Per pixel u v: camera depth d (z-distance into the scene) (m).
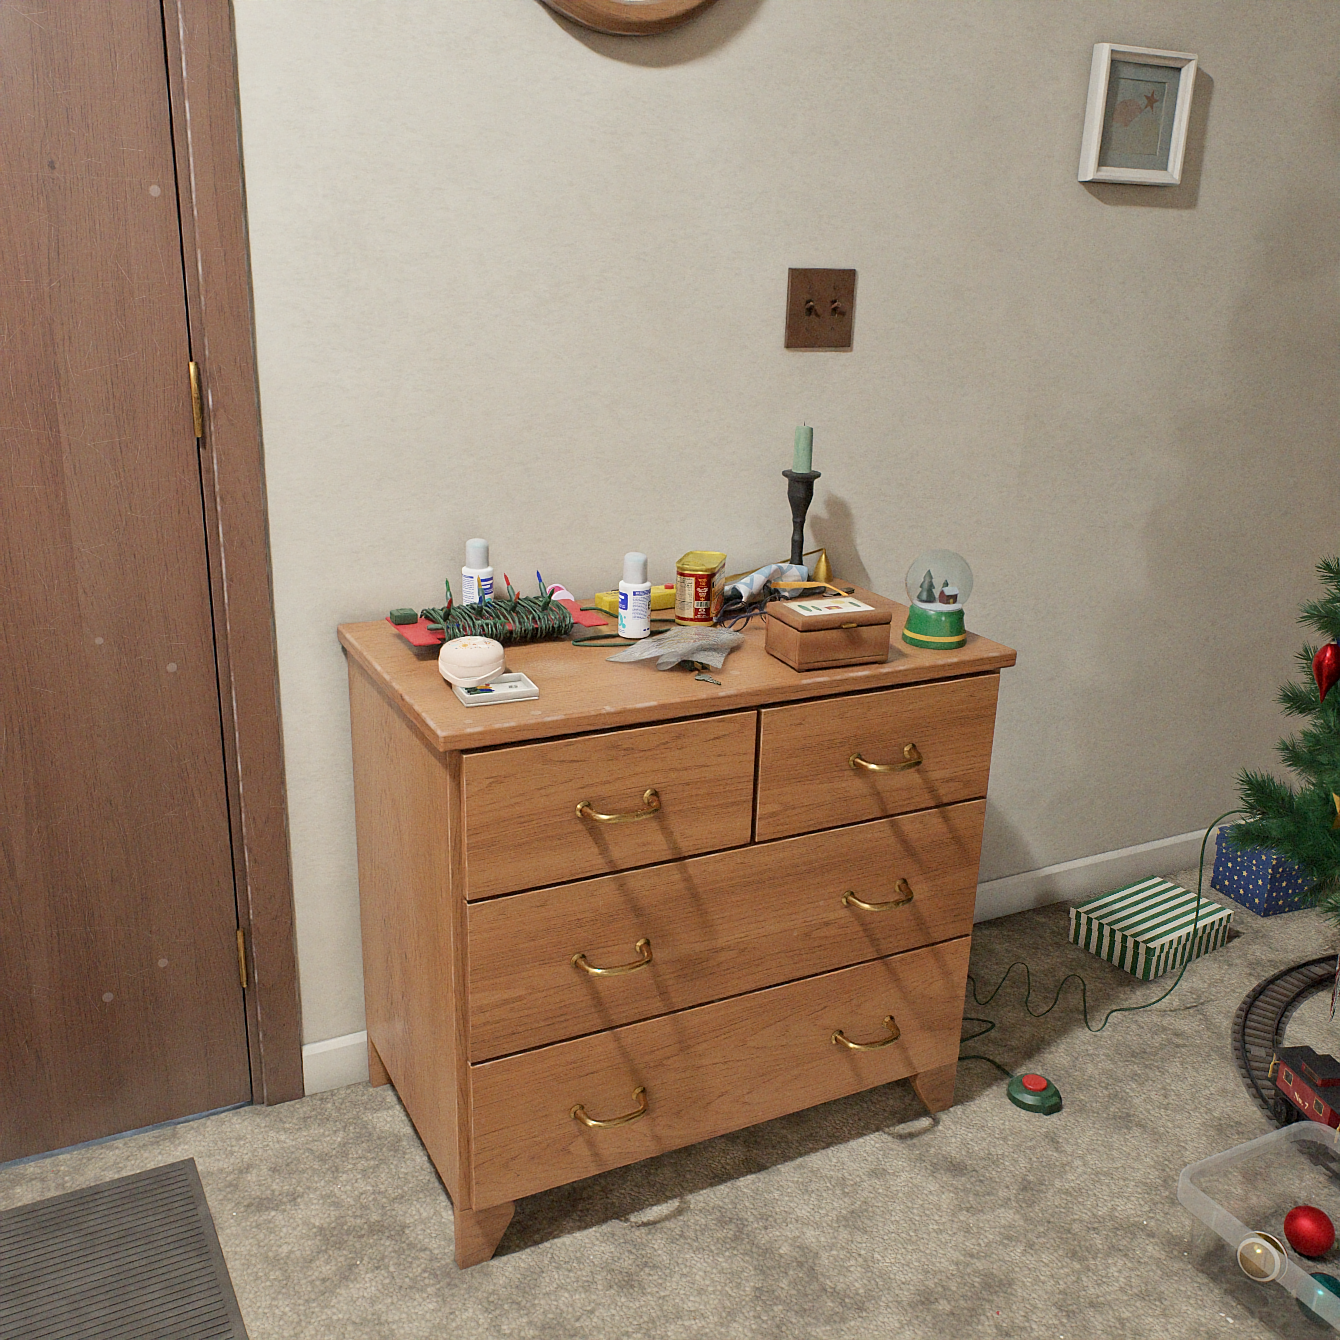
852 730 1.642
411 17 1.593
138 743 1.696
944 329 2.082
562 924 1.527
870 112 1.912
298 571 1.725
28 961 1.712
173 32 1.484
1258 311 2.385
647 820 1.539
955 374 2.117
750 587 1.862
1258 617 2.632
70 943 1.731
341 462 1.710
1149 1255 1.683
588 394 1.839
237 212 1.556
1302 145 2.317
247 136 1.549
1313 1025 2.197
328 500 1.716
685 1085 1.686
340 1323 1.544
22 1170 1.778
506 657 1.641
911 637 1.737
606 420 1.863
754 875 1.637
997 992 2.269
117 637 1.646
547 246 1.751
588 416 1.849
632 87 1.742
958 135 1.991
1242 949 2.433
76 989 1.752
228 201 1.548
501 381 1.776
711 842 1.592
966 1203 1.766
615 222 1.785
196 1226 1.682
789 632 1.619
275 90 1.548
